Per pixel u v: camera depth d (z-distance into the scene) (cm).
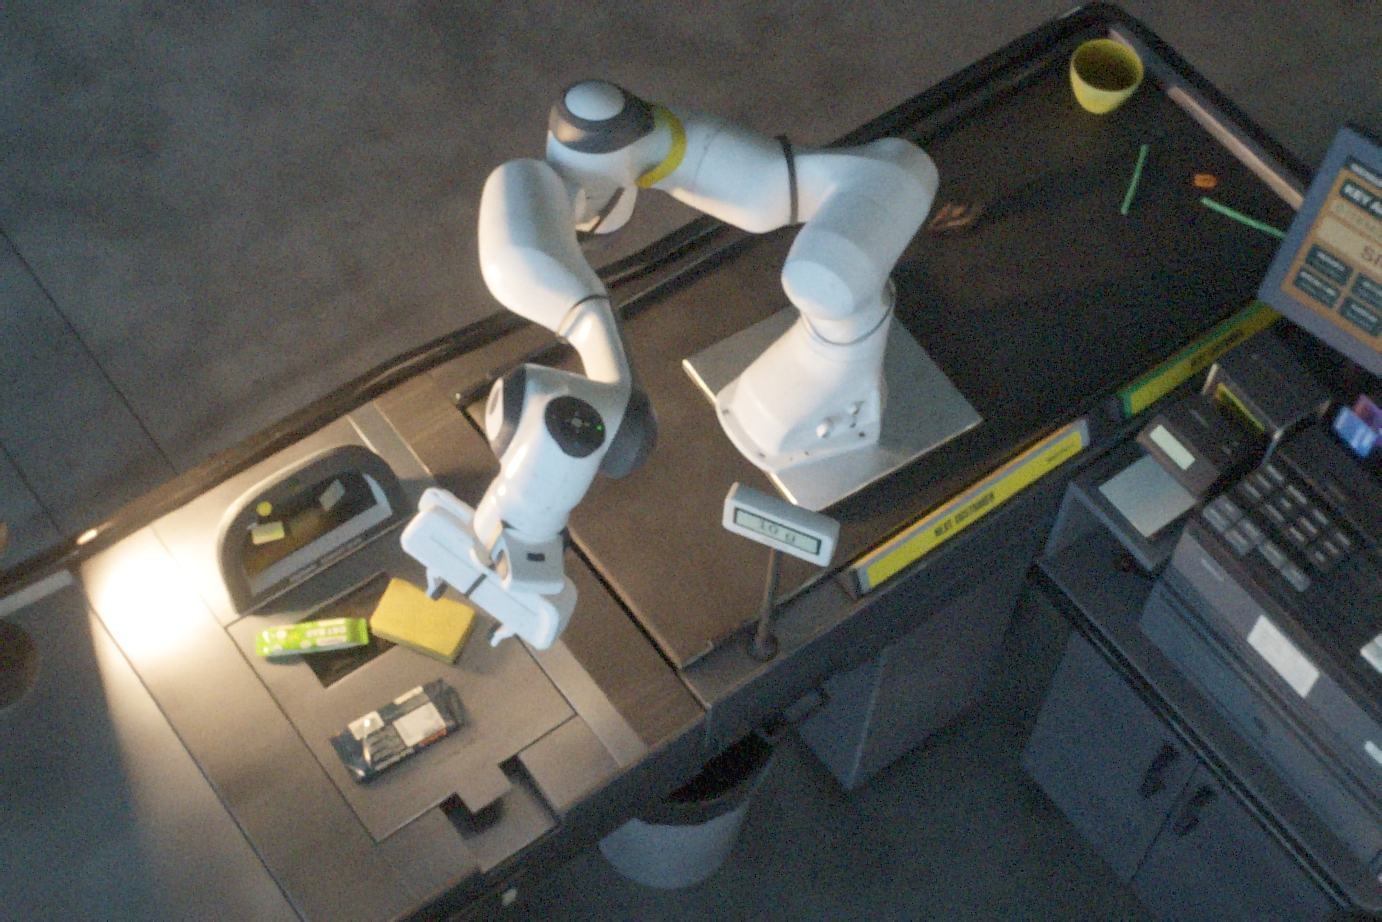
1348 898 267.2
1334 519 262.1
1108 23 320.1
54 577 262.7
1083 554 291.8
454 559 234.1
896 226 248.6
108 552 264.8
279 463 272.9
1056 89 313.3
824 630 261.0
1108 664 285.8
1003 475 271.0
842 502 273.0
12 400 378.3
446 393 279.8
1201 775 292.4
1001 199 301.6
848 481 273.0
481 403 279.1
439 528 232.8
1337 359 288.1
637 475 274.2
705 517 271.3
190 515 268.2
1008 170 304.5
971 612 310.7
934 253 295.8
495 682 257.6
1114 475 276.3
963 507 268.9
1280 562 259.0
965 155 305.7
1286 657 260.5
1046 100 312.0
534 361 281.8
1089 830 329.8
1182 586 272.7
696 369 281.3
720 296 290.2
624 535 269.4
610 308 242.2
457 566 234.3
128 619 260.0
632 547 268.5
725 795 300.5
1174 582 274.1
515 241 241.0
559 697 256.9
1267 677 267.3
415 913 242.1
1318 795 268.7
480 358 283.0
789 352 270.4
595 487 273.0
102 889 242.5
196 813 247.9
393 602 260.2
